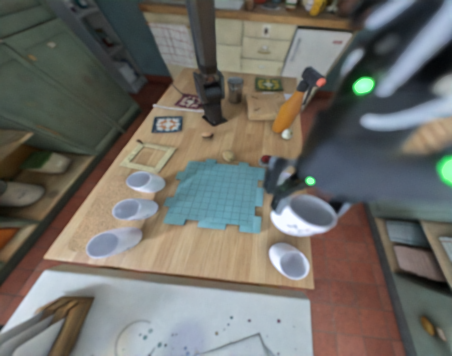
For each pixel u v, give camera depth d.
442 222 0.790
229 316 0.261
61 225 1.036
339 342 0.793
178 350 0.238
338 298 0.889
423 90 0.064
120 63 1.628
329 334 0.808
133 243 0.261
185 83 0.601
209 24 0.218
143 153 0.412
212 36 0.236
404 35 0.063
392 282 0.898
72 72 0.965
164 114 0.499
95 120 1.165
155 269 0.276
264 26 0.997
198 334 0.248
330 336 0.804
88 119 1.113
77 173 1.126
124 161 0.392
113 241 0.277
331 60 1.170
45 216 0.973
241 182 0.365
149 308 0.262
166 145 0.430
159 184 0.317
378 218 1.037
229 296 0.275
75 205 1.112
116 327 0.248
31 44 0.769
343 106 0.083
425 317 0.700
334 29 1.015
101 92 1.171
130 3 1.221
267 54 1.173
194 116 0.500
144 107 1.724
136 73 1.855
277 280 0.275
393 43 0.066
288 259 0.284
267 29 1.008
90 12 1.205
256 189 0.357
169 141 0.439
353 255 1.012
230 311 0.264
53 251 0.285
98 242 0.249
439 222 0.789
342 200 0.144
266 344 0.245
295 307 0.270
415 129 0.076
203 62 0.275
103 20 1.332
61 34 0.880
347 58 1.460
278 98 0.516
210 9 0.201
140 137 0.442
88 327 0.247
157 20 1.029
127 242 0.246
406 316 0.770
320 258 0.995
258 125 0.489
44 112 0.869
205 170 0.379
